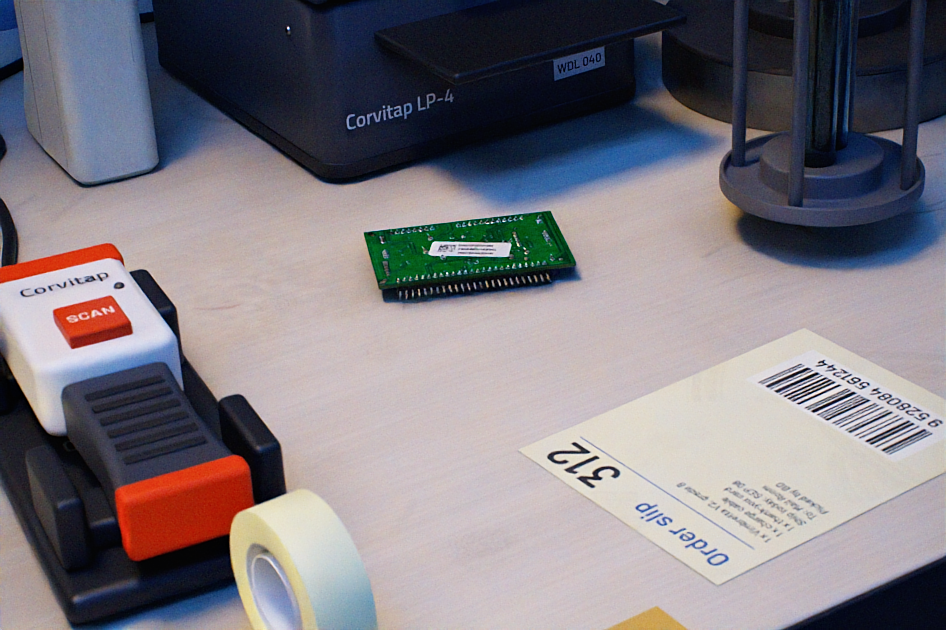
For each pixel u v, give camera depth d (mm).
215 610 606
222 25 946
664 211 850
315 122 884
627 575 611
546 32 854
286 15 876
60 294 688
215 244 844
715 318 760
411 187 888
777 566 611
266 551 576
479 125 919
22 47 927
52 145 926
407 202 873
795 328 749
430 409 709
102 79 885
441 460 677
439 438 690
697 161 897
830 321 753
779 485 651
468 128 916
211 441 606
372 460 680
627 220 844
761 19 943
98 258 711
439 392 720
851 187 790
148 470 593
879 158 800
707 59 929
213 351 757
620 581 608
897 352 728
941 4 967
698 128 932
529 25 863
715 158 899
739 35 798
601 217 848
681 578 608
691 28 957
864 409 692
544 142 927
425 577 616
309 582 540
